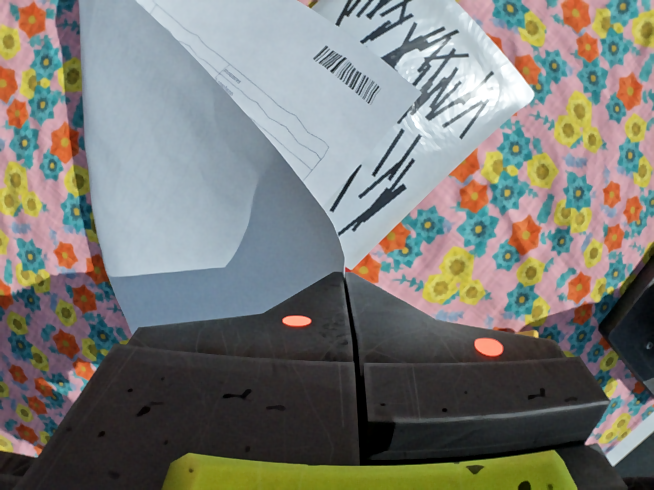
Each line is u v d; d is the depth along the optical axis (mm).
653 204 217
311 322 71
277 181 119
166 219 157
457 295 231
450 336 66
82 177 205
